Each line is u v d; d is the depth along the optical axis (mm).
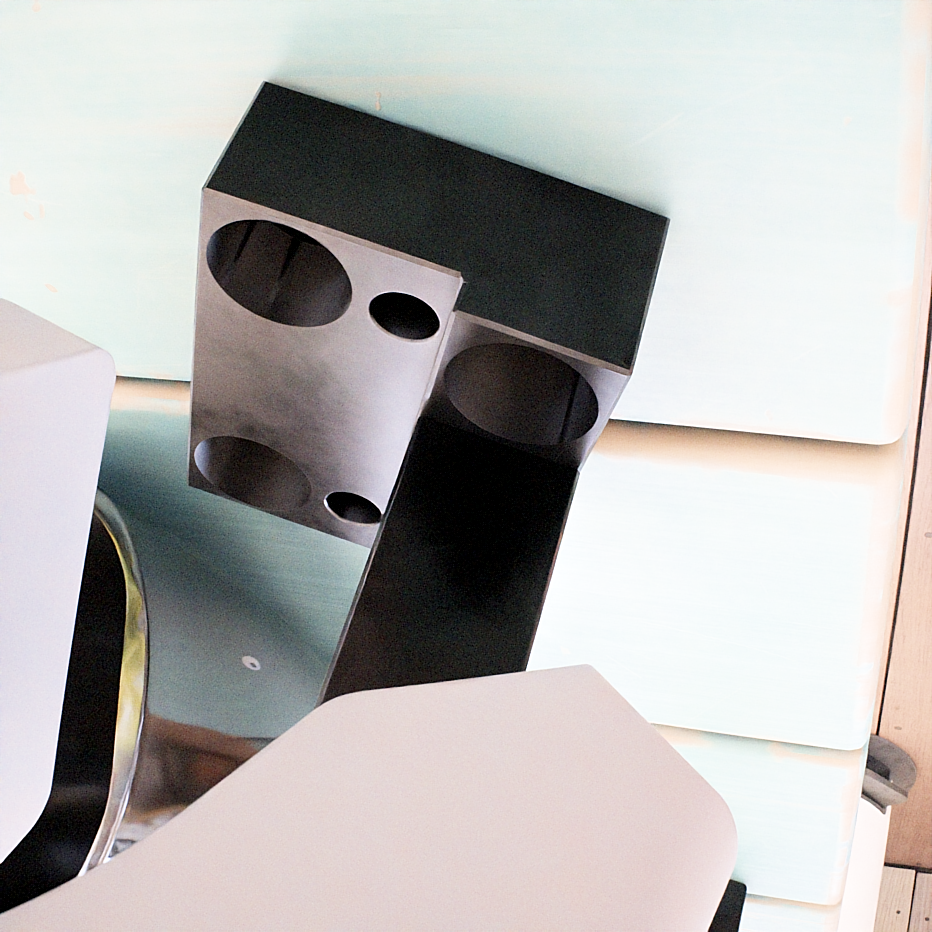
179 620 197
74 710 301
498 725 81
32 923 52
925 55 126
